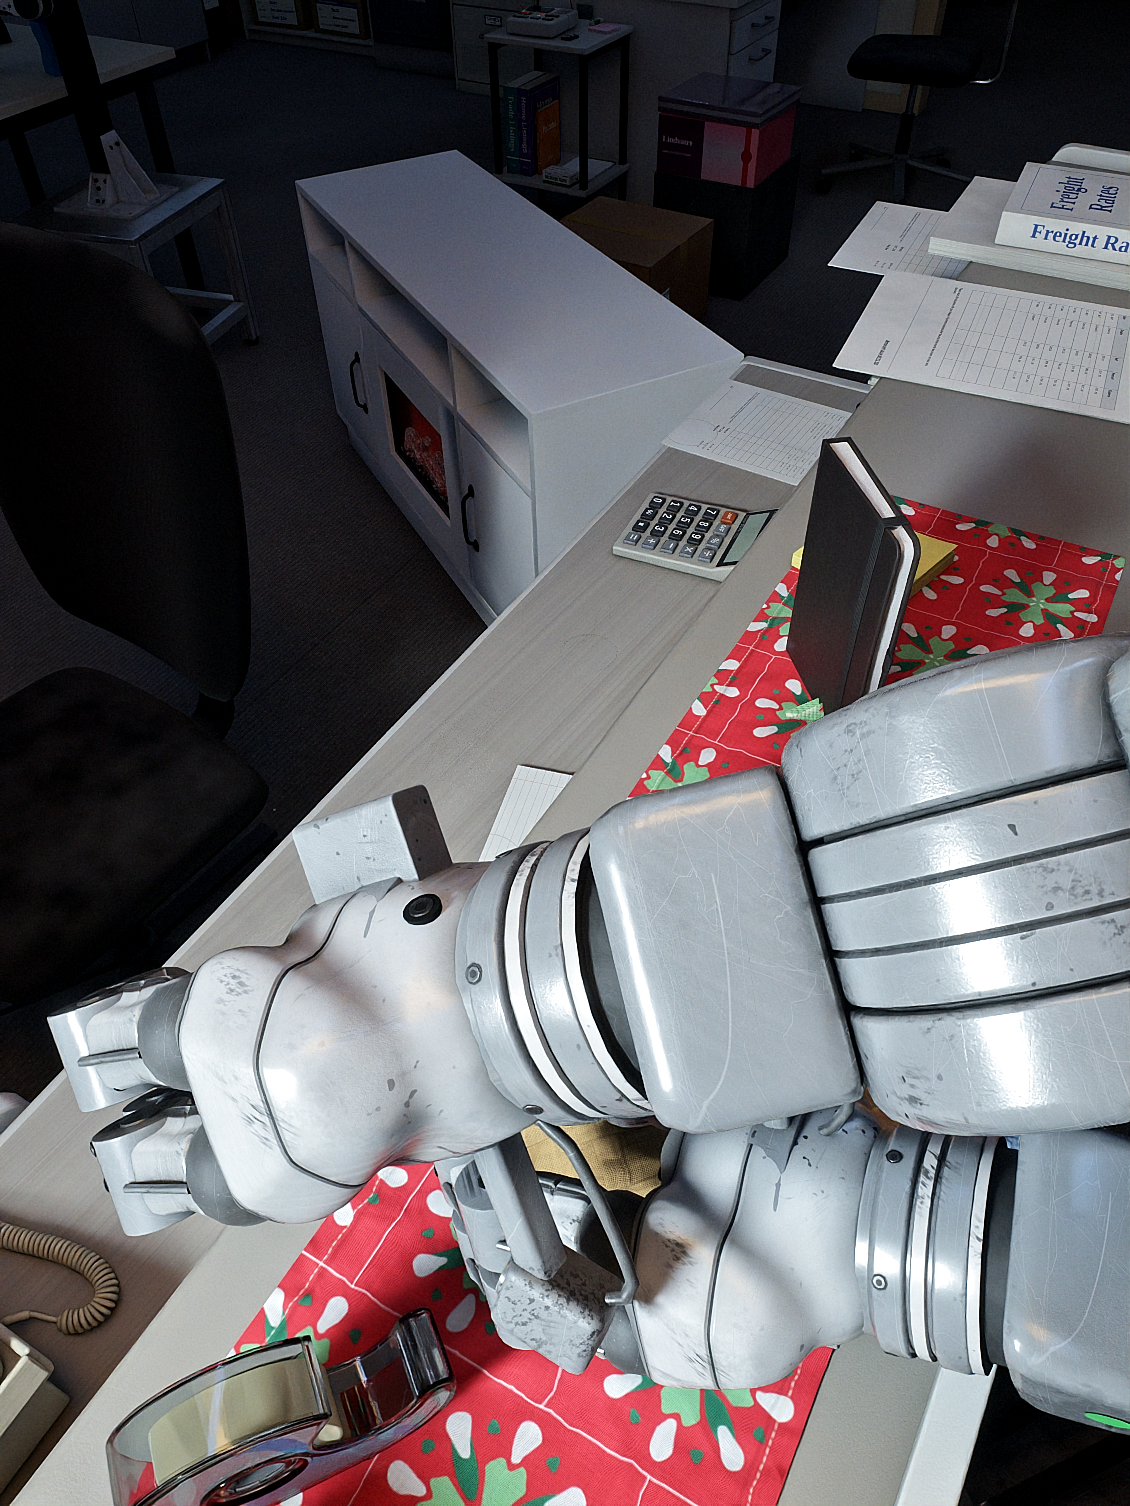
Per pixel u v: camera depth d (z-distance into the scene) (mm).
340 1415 371
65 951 1228
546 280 1999
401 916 220
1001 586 687
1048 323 936
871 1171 273
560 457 1745
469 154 4431
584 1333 237
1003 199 1103
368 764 1057
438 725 1092
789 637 637
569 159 3789
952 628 659
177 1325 397
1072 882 150
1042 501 753
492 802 1020
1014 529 729
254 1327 395
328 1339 392
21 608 2415
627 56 3495
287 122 4775
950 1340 253
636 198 3843
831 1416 373
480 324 1878
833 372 3095
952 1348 254
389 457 2506
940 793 158
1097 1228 248
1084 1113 148
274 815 1981
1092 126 4566
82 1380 687
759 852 189
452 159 2466
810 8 4567
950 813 157
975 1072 156
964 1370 258
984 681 156
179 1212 240
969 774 156
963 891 156
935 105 4786
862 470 527
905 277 1005
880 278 3530
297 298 3503
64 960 1226
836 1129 281
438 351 2131
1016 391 854
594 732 1081
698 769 583
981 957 155
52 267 1077
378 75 5256
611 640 1178
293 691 2209
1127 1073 146
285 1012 204
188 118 4850
